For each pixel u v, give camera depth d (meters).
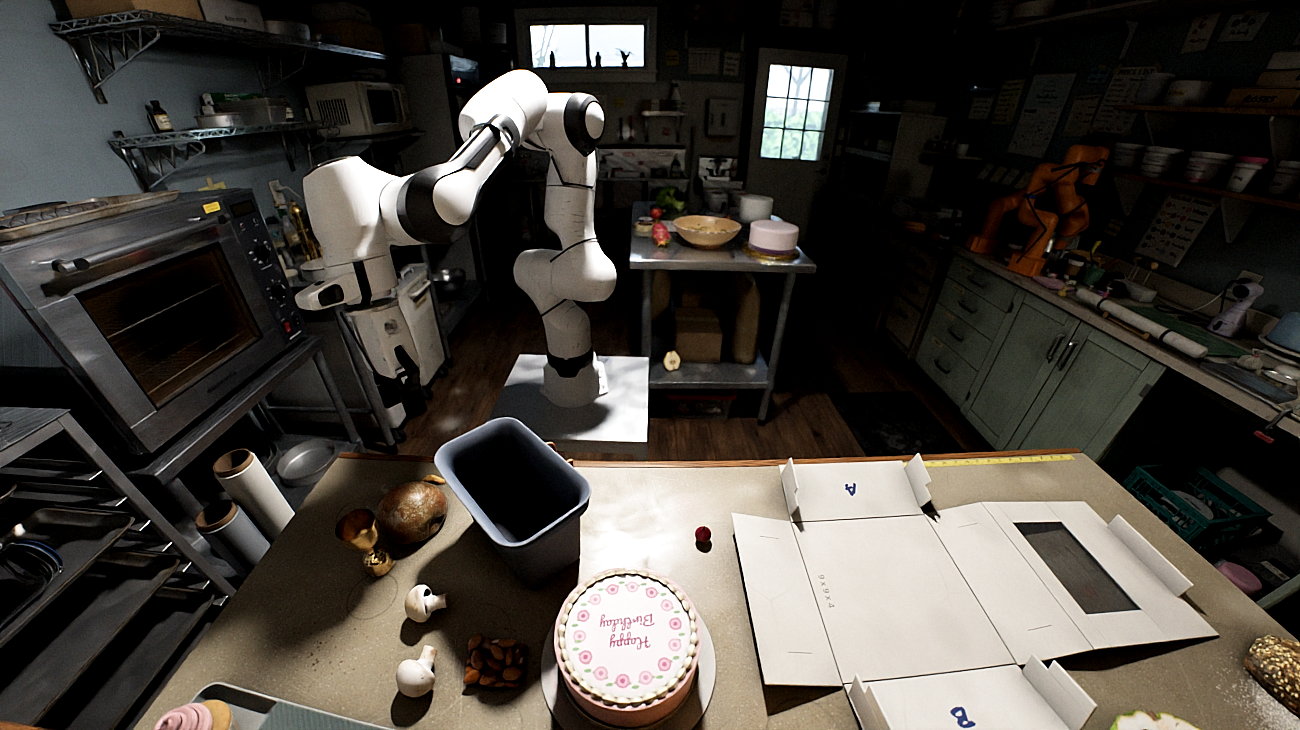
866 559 0.556
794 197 4.158
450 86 2.627
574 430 1.020
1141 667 0.407
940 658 0.437
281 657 0.430
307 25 1.677
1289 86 1.033
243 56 1.667
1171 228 1.522
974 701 0.388
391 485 0.669
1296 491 1.117
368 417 1.912
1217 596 0.468
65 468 0.757
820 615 0.495
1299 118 1.050
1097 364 1.361
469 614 0.494
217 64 1.549
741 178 4.045
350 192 0.477
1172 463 1.341
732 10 3.079
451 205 0.509
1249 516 1.117
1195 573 0.499
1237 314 1.198
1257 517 1.117
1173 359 1.096
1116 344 1.288
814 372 2.619
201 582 0.987
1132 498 0.624
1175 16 1.426
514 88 0.654
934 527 0.595
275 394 1.839
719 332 2.097
